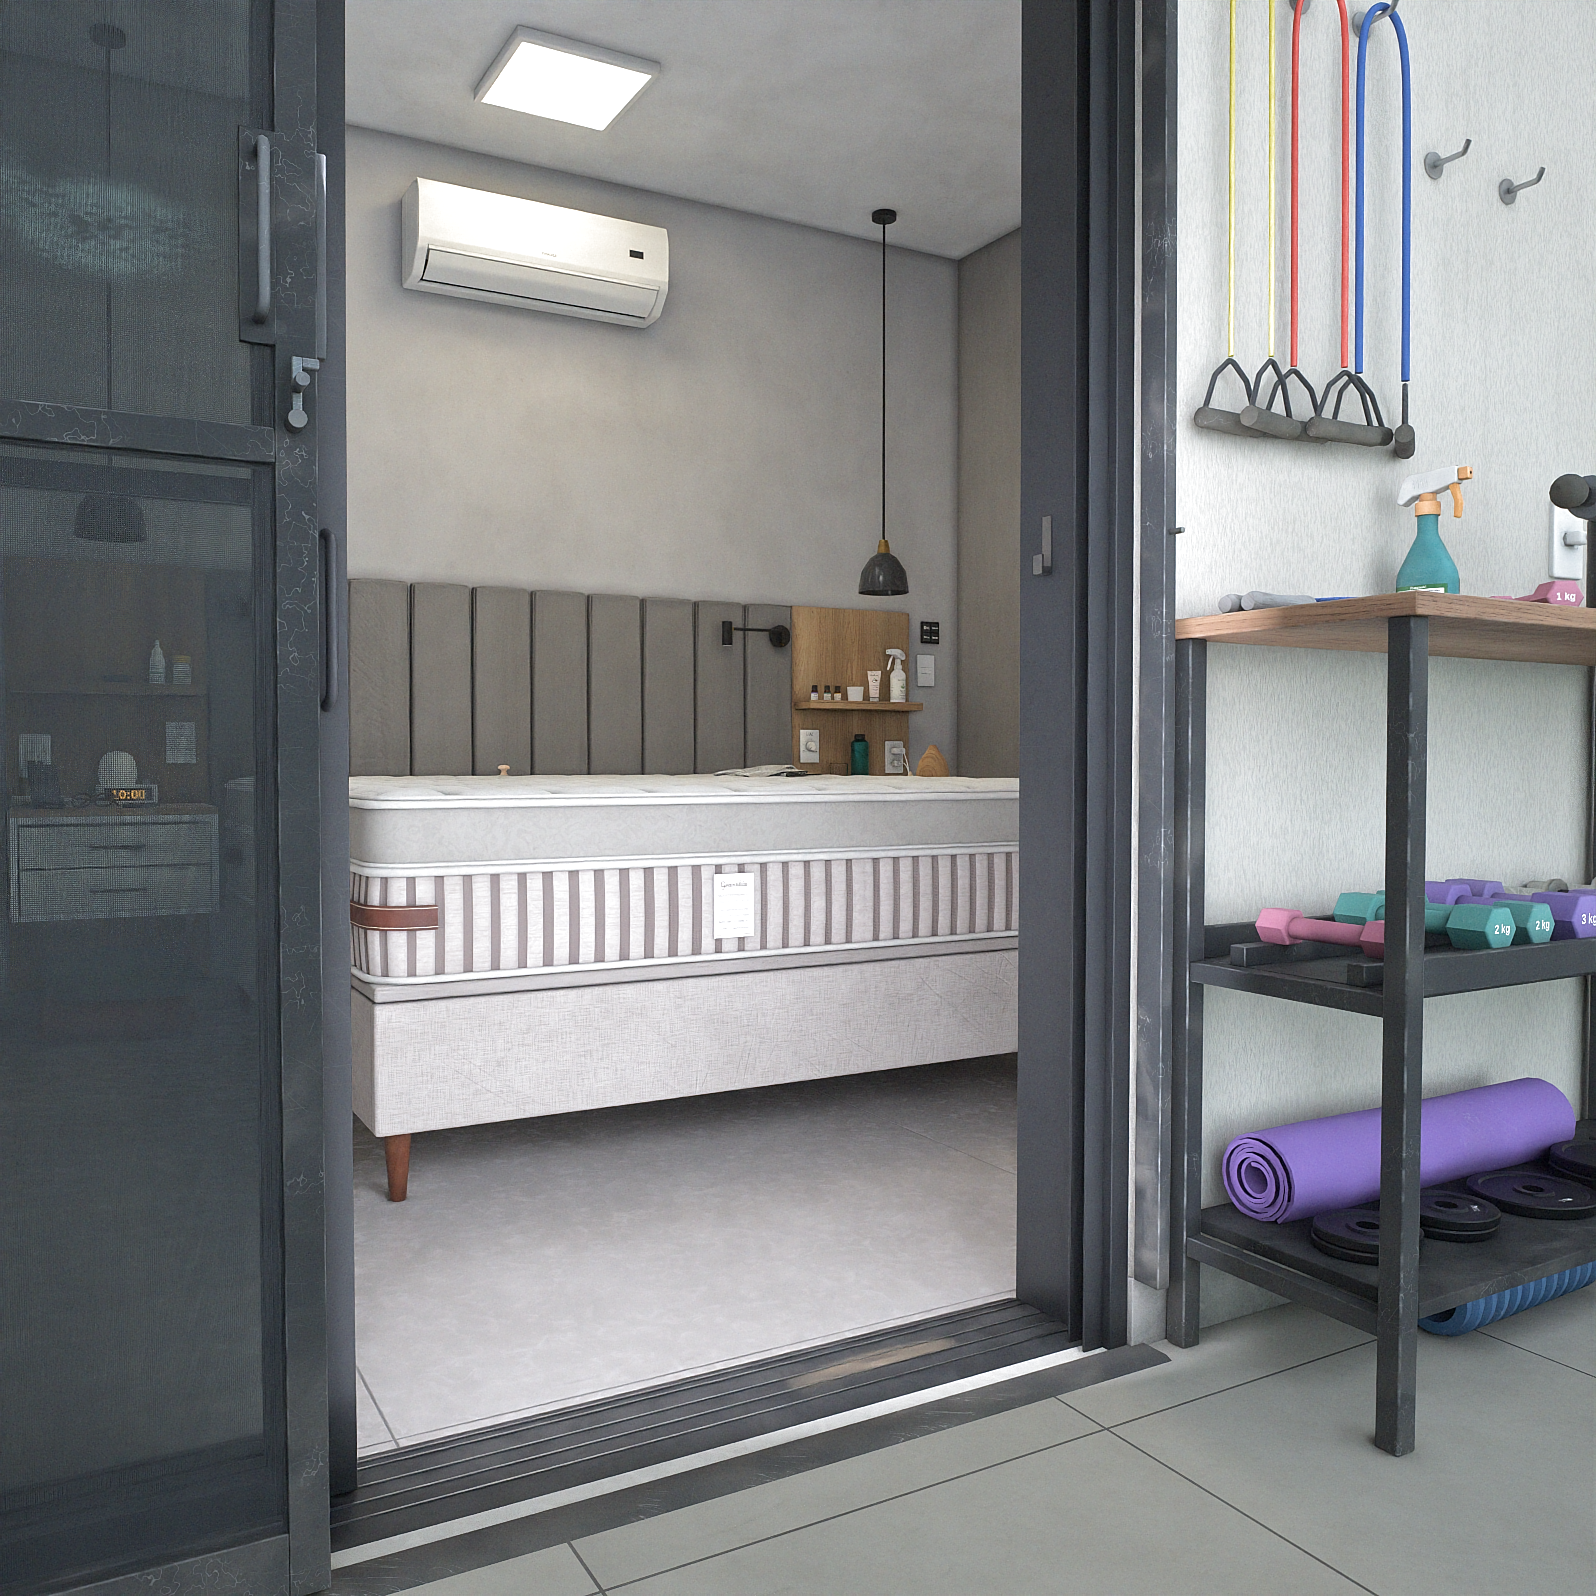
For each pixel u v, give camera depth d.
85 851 1.099
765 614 4.884
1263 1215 1.689
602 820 2.398
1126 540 1.668
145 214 1.108
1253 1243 1.631
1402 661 1.409
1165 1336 1.725
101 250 1.074
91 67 1.066
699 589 4.795
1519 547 2.075
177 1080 1.117
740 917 2.537
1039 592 1.789
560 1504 1.340
